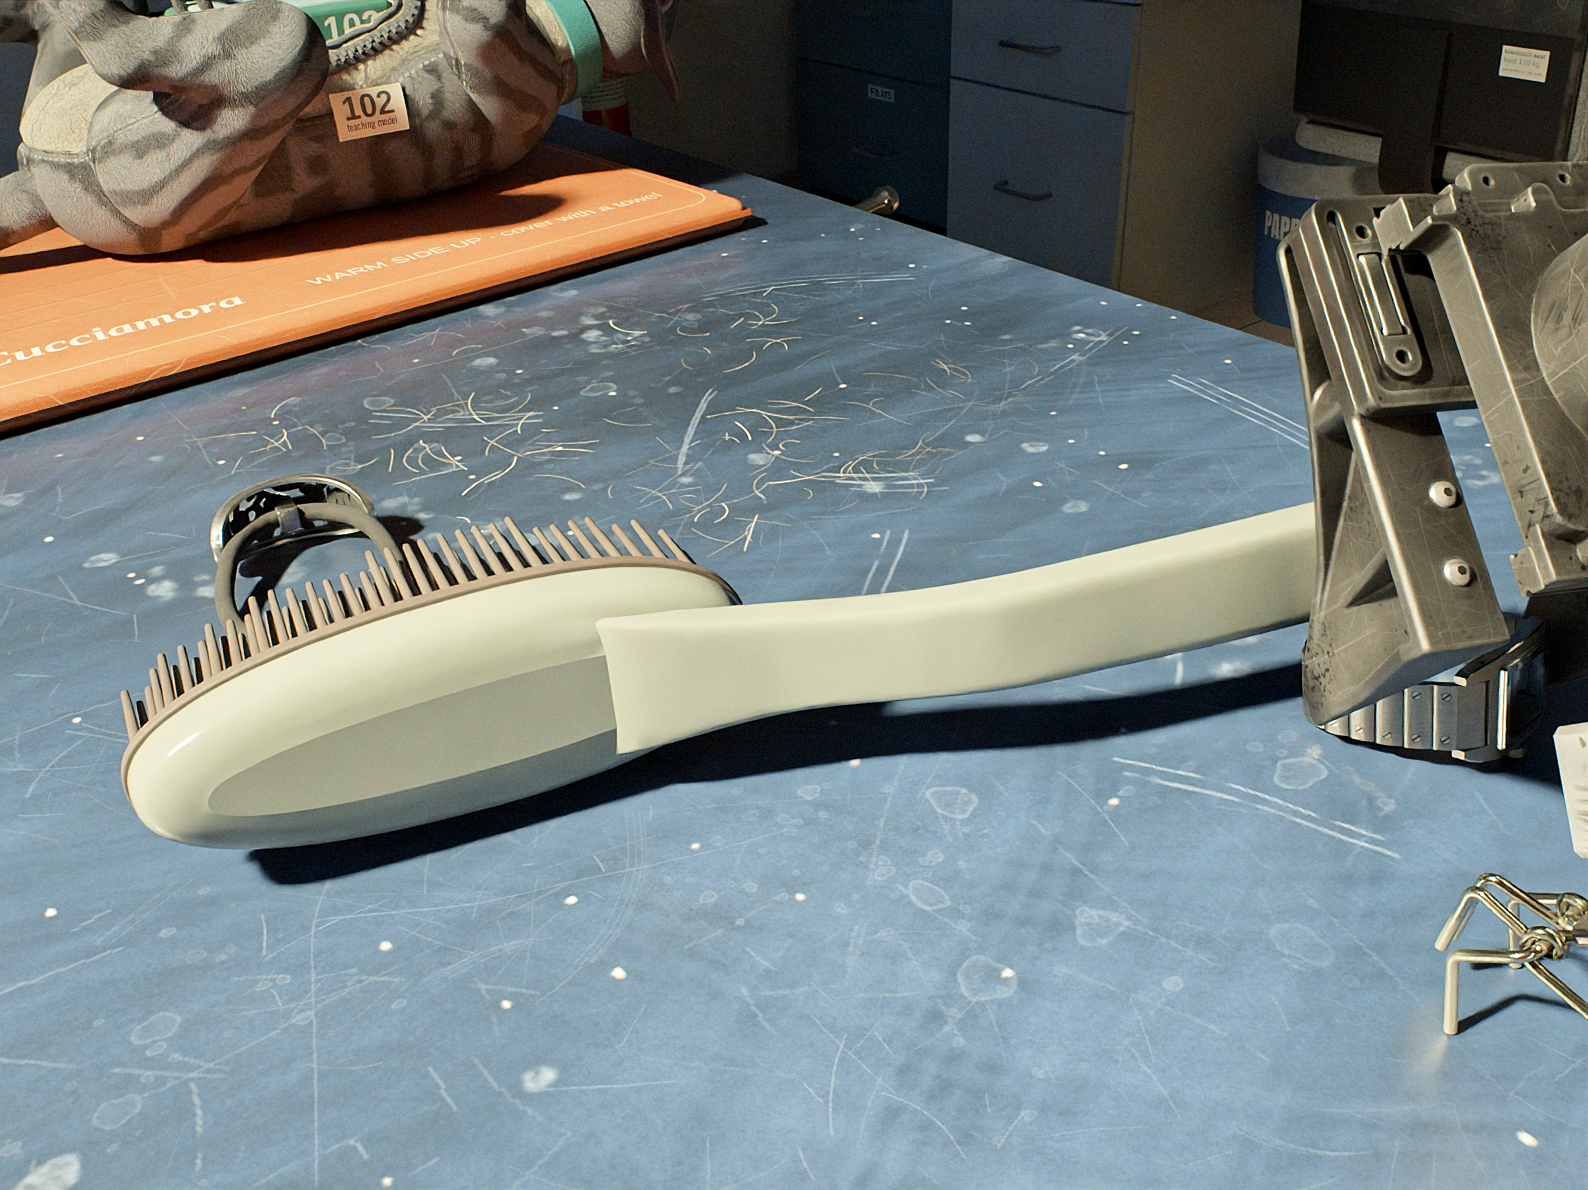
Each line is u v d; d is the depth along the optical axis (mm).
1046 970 321
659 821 368
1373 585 339
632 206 777
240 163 667
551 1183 278
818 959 326
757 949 329
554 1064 302
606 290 712
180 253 730
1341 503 353
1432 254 317
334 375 629
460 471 544
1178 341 634
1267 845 354
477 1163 282
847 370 617
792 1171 279
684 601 362
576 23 817
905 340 644
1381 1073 294
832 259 743
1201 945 326
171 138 651
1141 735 393
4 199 686
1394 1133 282
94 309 662
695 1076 299
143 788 327
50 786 388
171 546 501
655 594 359
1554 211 317
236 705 330
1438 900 336
